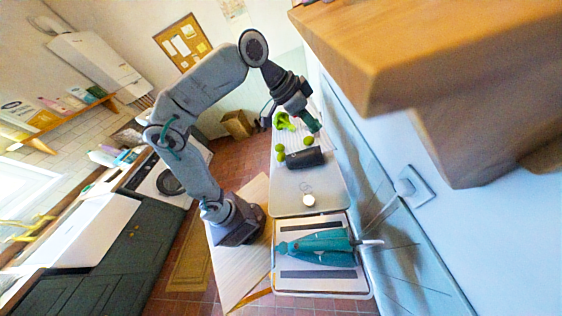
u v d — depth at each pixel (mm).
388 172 408
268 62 217
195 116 257
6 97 1171
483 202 183
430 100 60
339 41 86
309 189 601
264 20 1610
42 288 881
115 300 1150
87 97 1523
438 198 252
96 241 1102
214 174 2316
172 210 1730
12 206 1162
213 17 1581
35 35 1371
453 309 269
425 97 59
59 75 1458
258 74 2069
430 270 311
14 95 1205
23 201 1209
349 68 69
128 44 1758
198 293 1266
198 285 1302
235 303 553
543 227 136
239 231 564
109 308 1112
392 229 453
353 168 761
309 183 620
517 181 147
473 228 203
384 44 61
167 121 232
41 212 1203
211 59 197
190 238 1664
